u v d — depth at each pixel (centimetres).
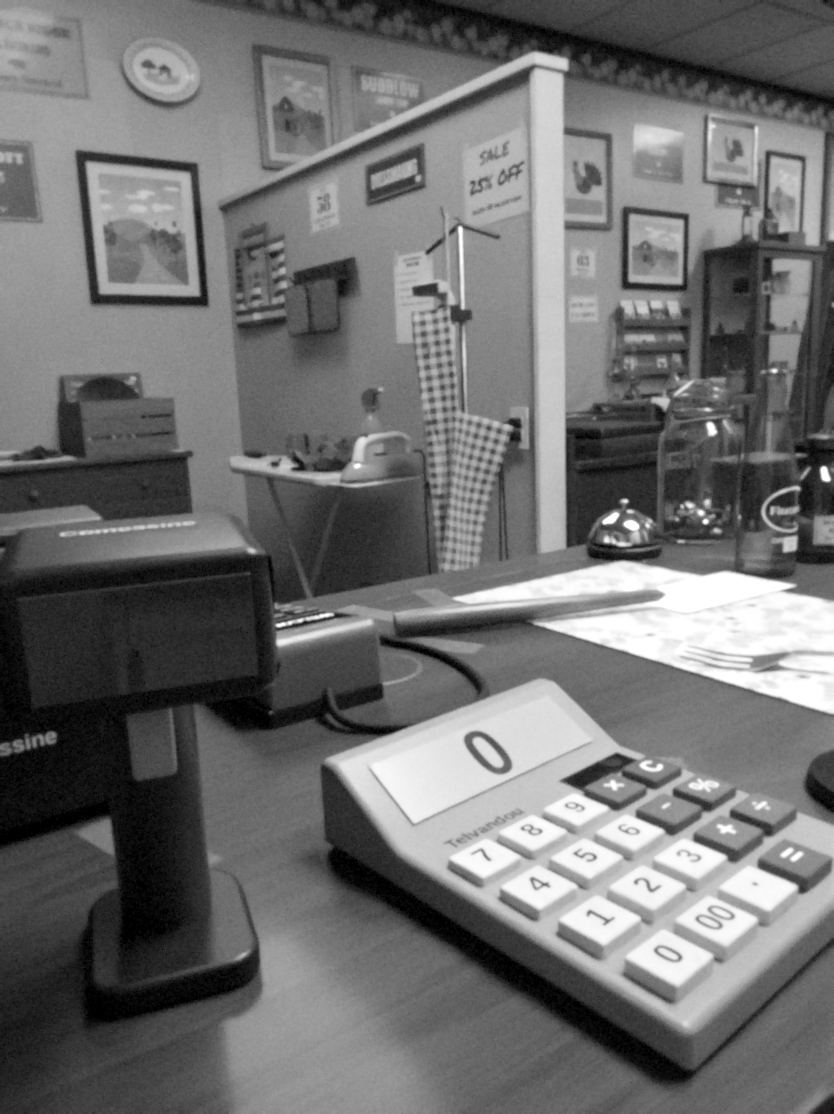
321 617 59.3
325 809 39.8
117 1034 29.5
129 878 32.3
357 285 312.1
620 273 538.8
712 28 491.5
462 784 40.0
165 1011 30.5
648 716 54.3
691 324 582.4
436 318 239.4
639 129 530.2
